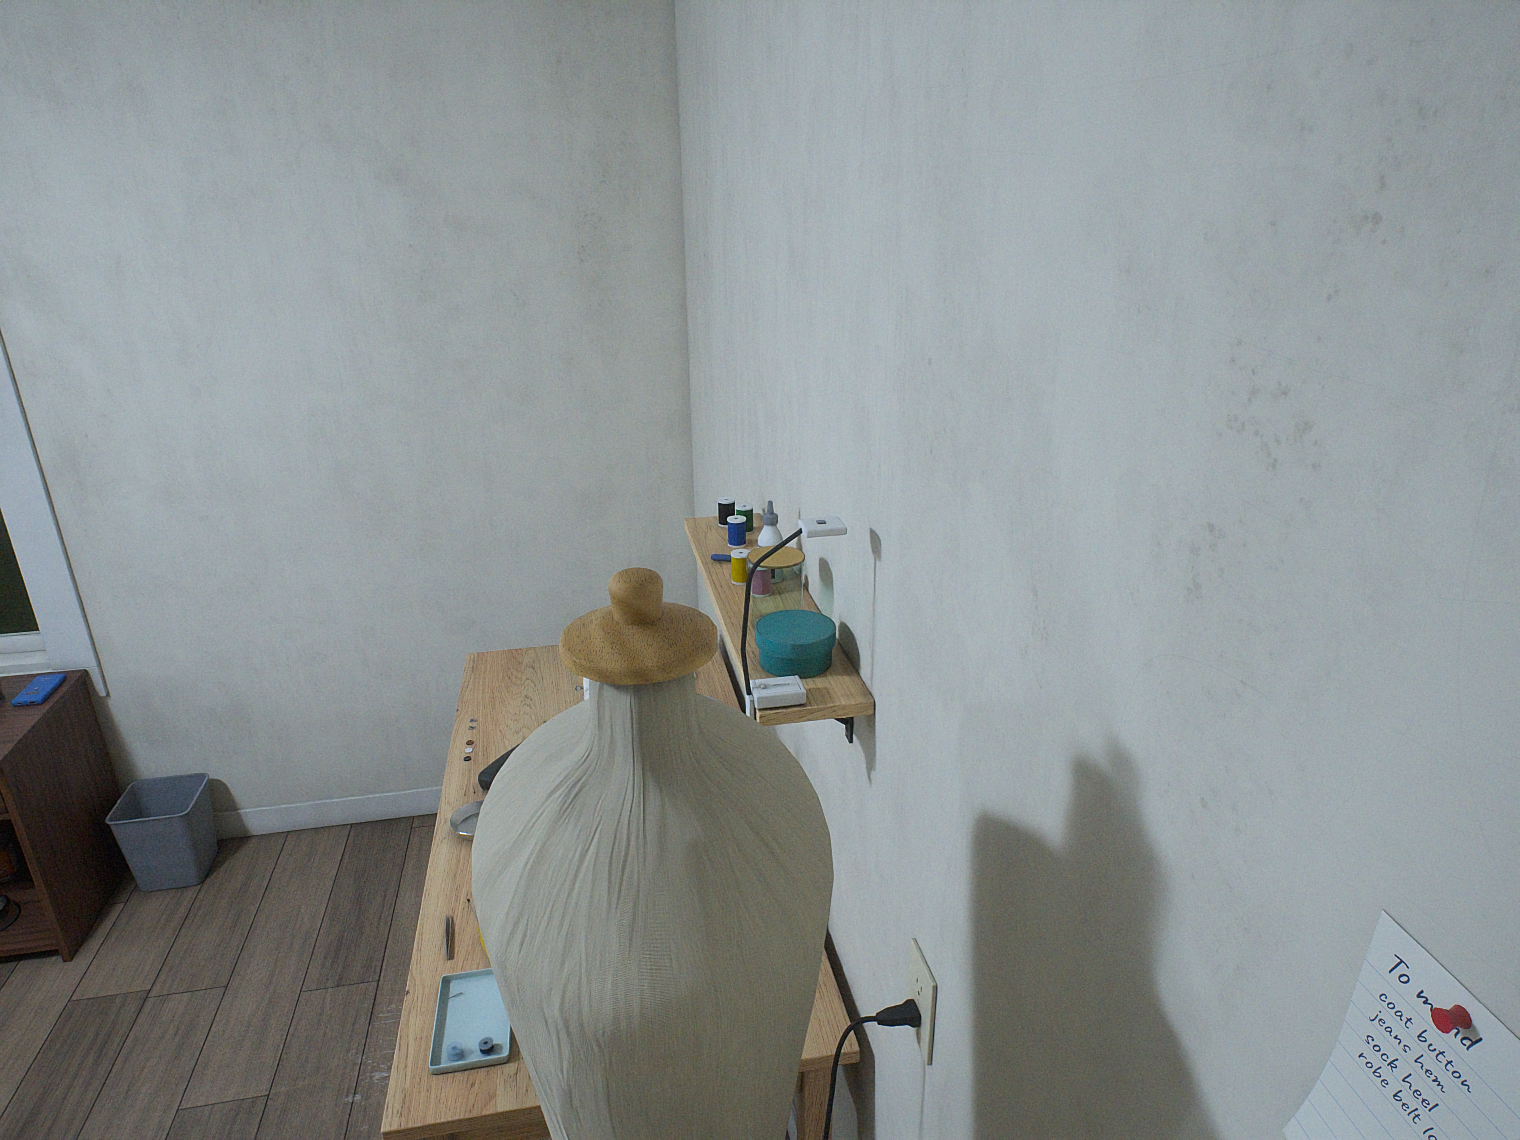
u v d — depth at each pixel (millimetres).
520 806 628
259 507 2596
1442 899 386
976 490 806
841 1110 1532
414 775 2973
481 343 2549
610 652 586
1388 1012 418
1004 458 748
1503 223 338
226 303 2402
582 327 2582
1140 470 569
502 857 605
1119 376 582
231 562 2635
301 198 2349
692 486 2801
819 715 1142
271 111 2272
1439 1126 397
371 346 2501
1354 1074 440
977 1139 935
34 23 2130
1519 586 343
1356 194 399
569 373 2619
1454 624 371
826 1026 1321
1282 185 439
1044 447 683
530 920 559
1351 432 412
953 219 806
